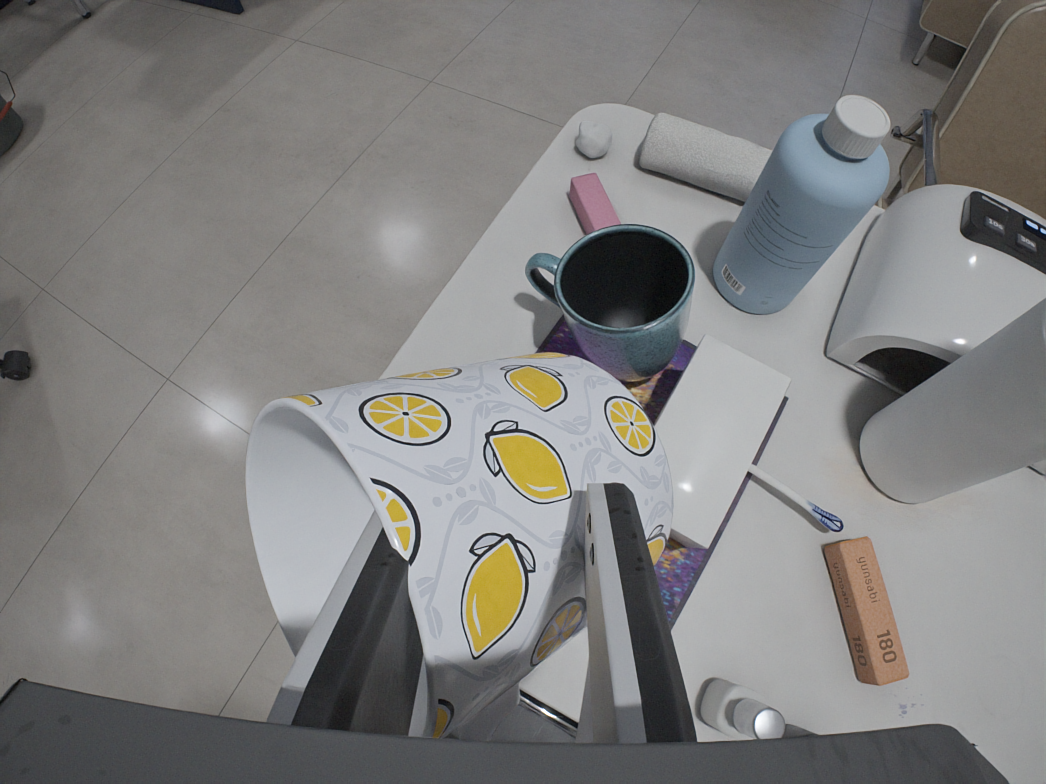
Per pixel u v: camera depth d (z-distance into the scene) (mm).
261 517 140
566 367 146
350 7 1889
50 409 1246
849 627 338
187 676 1001
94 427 1224
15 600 1054
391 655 74
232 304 1356
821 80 1679
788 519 376
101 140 1648
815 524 374
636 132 533
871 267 415
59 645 1018
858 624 328
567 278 369
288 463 140
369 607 72
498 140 1567
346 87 1689
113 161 1600
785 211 335
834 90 1659
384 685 70
